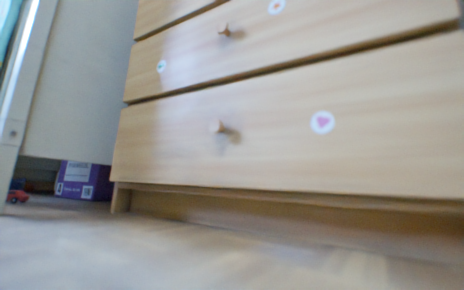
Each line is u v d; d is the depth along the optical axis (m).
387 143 0.325
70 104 0.685
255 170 0.425
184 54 0.608
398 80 0.335
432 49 0.321
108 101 0.784
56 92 0.657
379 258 0.331
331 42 0.401
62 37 0.682
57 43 0.669
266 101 0.445
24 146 0.588
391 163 0.317
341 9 0.405
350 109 0.361
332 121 0.371
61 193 1.060
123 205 0.681
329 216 0.406
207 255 0.303
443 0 0.327
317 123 0.383
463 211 0.284
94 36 0.762
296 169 0.385
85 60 0.732
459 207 0.287
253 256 0.309
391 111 0.331
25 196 0.767
